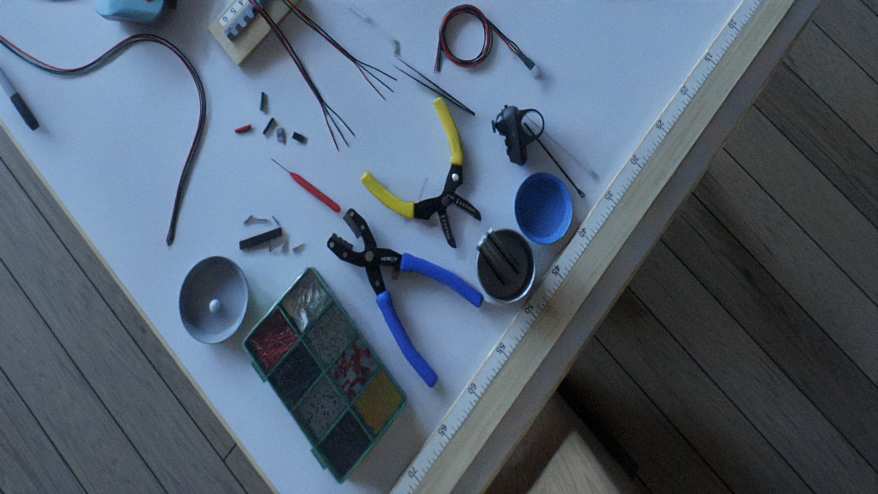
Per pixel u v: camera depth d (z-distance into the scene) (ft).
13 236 5.327
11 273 5.266
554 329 2.810
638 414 5.020
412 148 3.013
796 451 4.957
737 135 5.461
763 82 3.068
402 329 2.802
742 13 3.097
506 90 3.067
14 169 5.441
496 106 3.052
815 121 5.481
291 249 2.924
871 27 5.647
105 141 3.031
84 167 3.006
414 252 2.917
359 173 2.991
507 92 3.065
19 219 5.355
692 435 4.986
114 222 2.954
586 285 2.846
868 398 5.031
